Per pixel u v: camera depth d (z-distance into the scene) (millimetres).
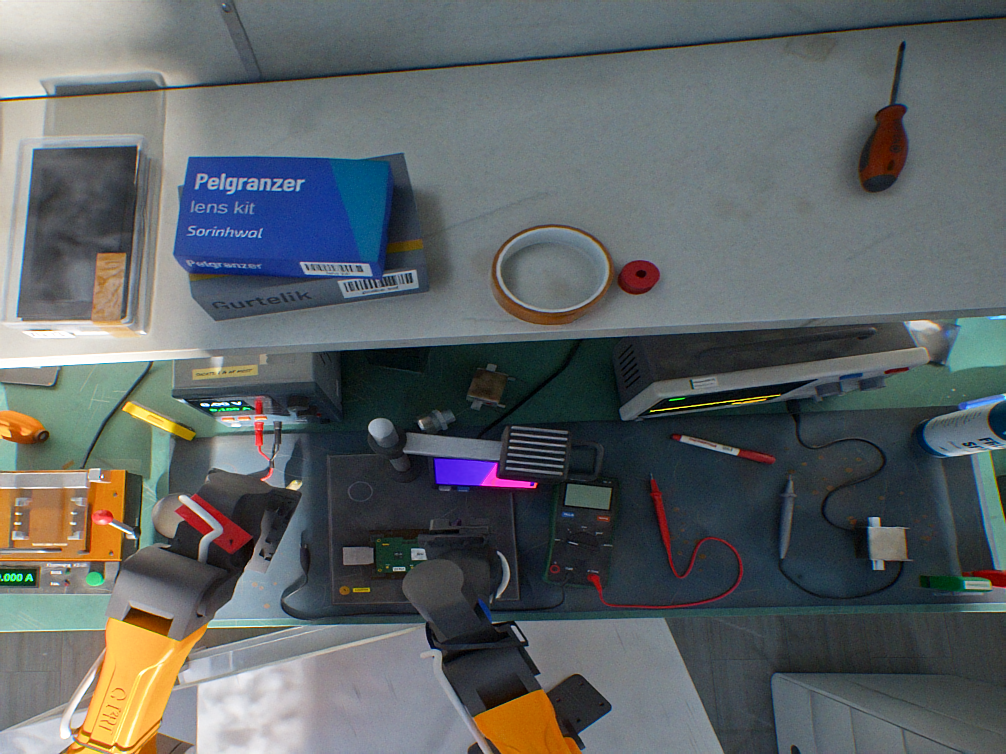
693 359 726
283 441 900
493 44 500
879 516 823
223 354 509
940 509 819
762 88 494
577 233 466
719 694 1507
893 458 833
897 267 464
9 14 464
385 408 898
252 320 496
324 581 864
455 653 584
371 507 859
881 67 489
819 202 476
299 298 471
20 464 927
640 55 506
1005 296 455
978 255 461
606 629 863
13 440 898
